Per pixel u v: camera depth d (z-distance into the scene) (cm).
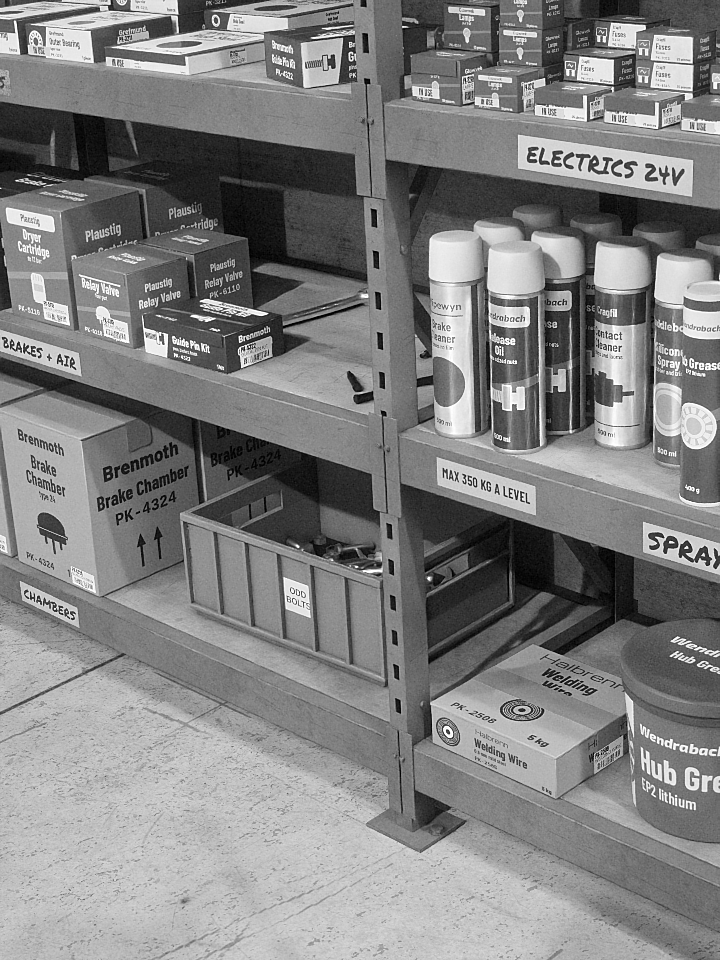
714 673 202.8
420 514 218.6
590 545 249.3
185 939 215.4
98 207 255.8
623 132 174.2
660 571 254.6
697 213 230.8
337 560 270.1
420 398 222.6
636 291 195.6
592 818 210.6
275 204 288.4
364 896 221.7
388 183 200.3
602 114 181.4
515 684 229.3
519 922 215.1
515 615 261.3
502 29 190.5
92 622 273.7
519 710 223.0
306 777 248.5
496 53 193.8
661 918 214.4
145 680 277.5
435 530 266.4
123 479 271.9
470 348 204.7
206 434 282.2
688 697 198.0
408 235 204.9
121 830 238.4
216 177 270.8
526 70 187.3
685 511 185.4
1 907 223.5
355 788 245.1
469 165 189.5
